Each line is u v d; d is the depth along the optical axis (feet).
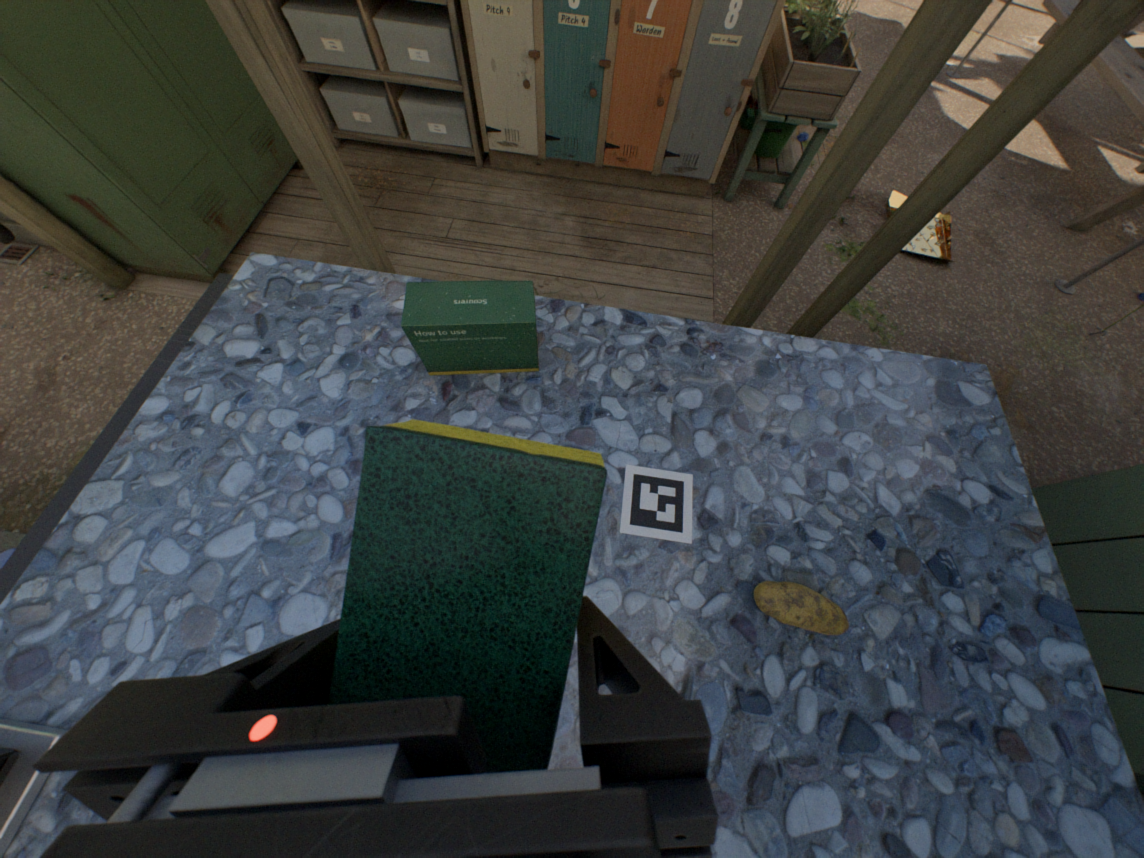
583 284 5.774
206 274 5.231
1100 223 6.964
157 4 4.167
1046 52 2.100
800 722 1.294
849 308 5.823
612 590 1.437
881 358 1.948
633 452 1.672
